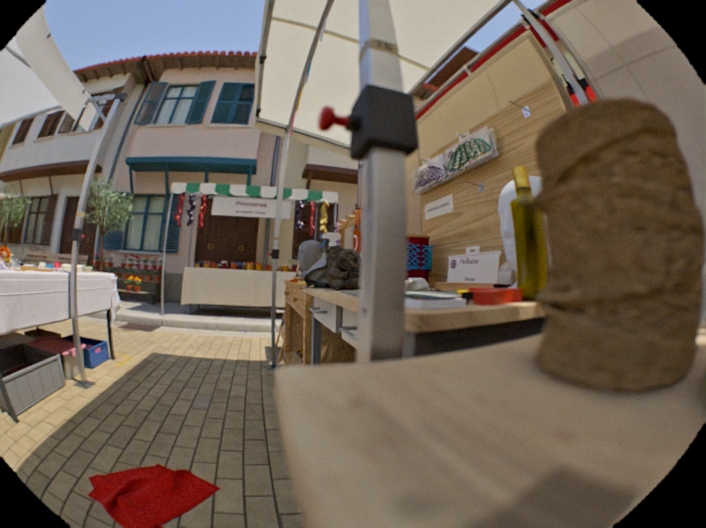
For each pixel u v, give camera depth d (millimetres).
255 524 430
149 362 1710
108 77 4002
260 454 852
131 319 2903
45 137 3434
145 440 742
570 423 74
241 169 5139
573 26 378
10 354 659
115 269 4113
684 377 52
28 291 699
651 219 82
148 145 4365
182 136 4579
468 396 128
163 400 1164
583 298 120
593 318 113
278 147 5561
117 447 616
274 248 2116
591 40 347
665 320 71
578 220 129
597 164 110
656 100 241
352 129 254
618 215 101
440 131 1227
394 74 256
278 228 2137
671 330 67
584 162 121
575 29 378
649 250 85
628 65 273
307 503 52
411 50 1140
